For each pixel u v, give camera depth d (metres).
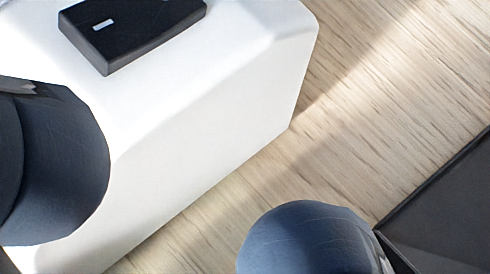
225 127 0.262
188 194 0.285
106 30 0.224
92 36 0.222
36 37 0.229
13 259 0.231
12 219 0.077
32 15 0.232
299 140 0.320
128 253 0.293
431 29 0.350
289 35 0.246
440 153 0.324
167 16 0.231
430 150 0.324
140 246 0.295
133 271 0.291
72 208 0.081
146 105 0.224
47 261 0.238
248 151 0.298
